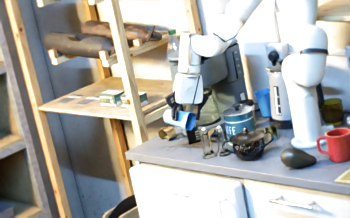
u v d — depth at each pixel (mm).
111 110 3512
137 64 3956
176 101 2938
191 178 2976
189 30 3565
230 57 3214
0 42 3705
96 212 4615
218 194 2893
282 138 3025
